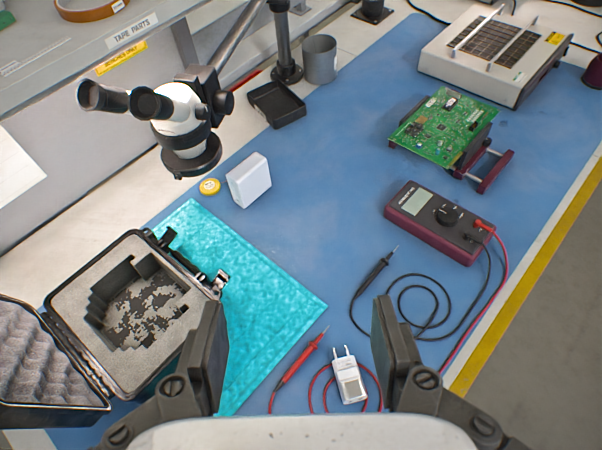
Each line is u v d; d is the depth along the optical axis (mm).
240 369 614
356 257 714
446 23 1099
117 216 812
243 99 993
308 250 730
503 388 1403
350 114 929
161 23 488
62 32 453
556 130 851
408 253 711
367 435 111
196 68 623
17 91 410
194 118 567
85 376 537
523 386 1402
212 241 752
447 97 836
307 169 842
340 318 653
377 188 799
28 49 438
